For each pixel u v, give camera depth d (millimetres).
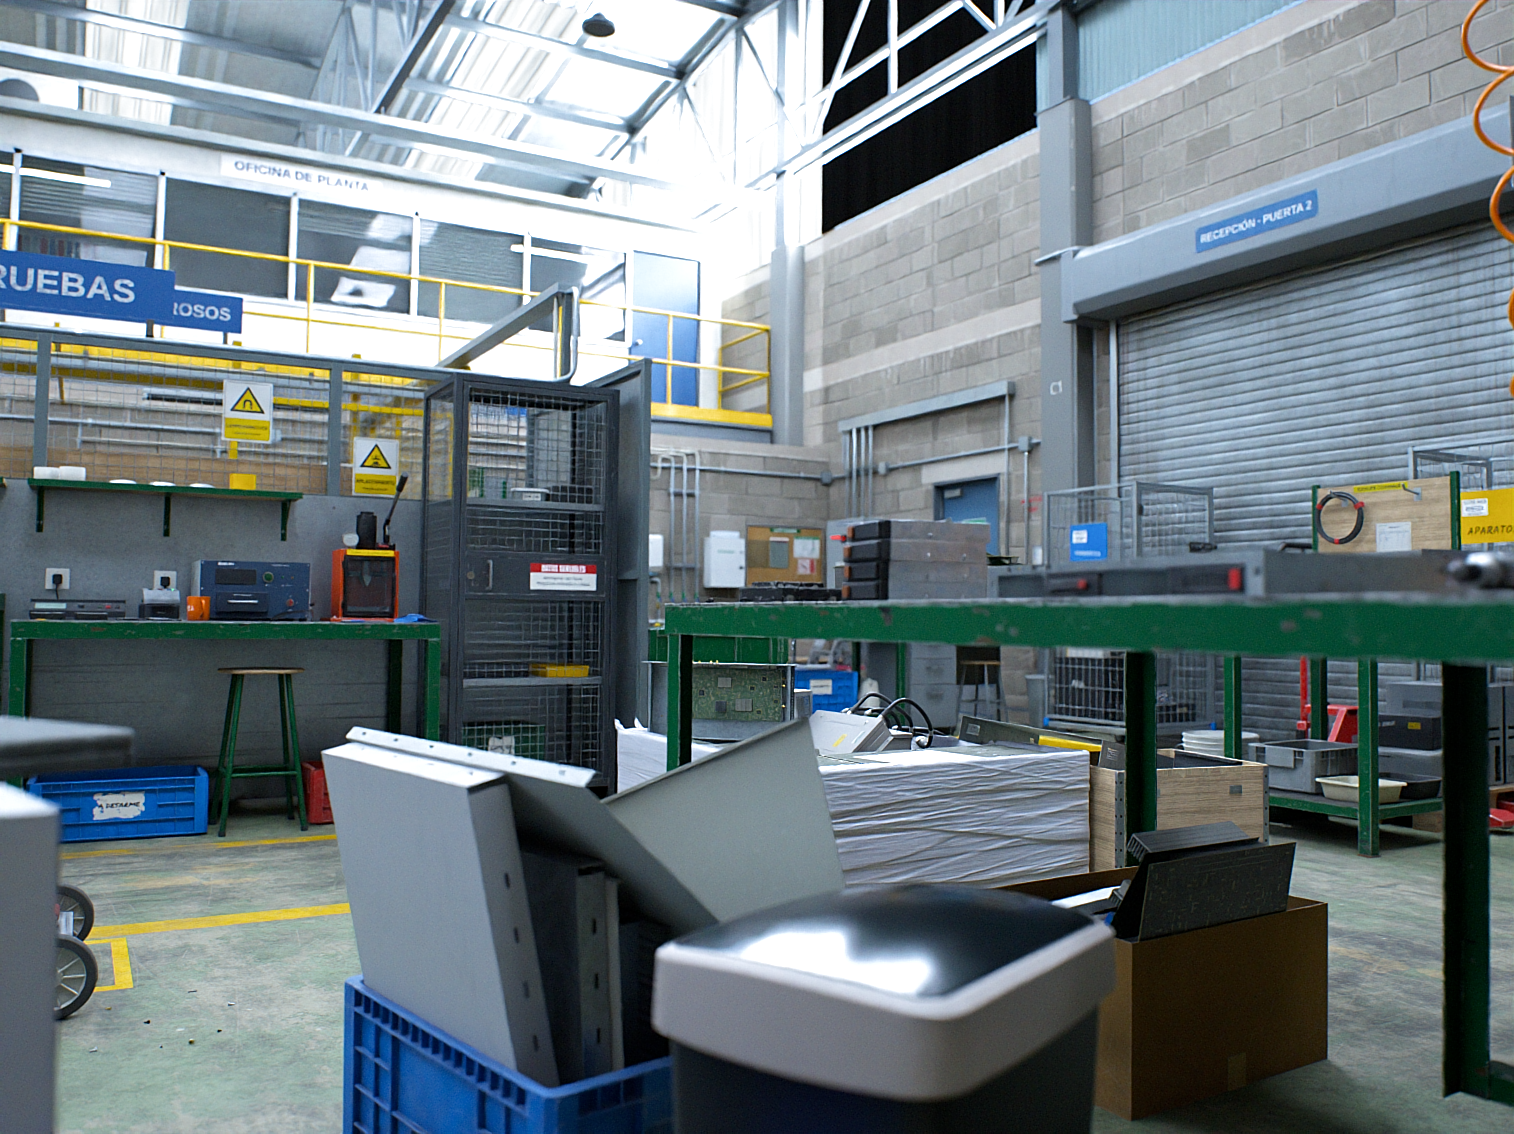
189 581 5022
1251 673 7750
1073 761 3143
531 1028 1480
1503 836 4648
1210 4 8241
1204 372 8150
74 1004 2422
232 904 3421
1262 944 2186
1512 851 4342
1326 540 5017
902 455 11236
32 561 4736
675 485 11440
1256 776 3221
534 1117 1400
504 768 1463
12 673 4091
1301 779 4625
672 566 11325
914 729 3829
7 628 4684
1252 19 7934
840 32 12332
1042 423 9311
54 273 4831
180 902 3432
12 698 4088
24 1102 736
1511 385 1442
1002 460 10013
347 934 3124
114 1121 1937
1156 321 8530
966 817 2962
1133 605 1235
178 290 6790
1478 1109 2028
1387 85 7095
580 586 5309
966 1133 884
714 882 1768
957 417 10548
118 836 4330
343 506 5347
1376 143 7151
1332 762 4645
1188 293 8114
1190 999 2082
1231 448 7940
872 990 870
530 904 1586
